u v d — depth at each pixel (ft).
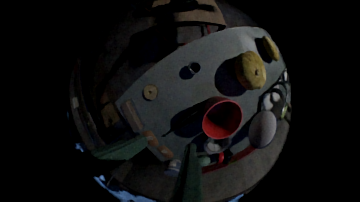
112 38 2.936
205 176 2.541
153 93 0.916
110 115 3.138
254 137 0.663
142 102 1.035
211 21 0.884
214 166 1.162
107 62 3.538
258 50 0.544
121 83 3.805
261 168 0.945
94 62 3.134
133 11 2.066
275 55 0.277
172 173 1.076
